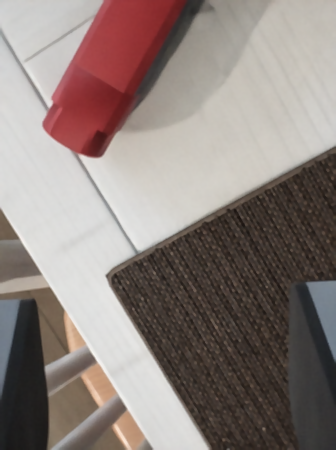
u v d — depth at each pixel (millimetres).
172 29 311
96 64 311
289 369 134
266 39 325
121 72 310
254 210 338
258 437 357
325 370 106
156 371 361
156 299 351
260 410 355
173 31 316
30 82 344
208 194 341
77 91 314
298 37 323
